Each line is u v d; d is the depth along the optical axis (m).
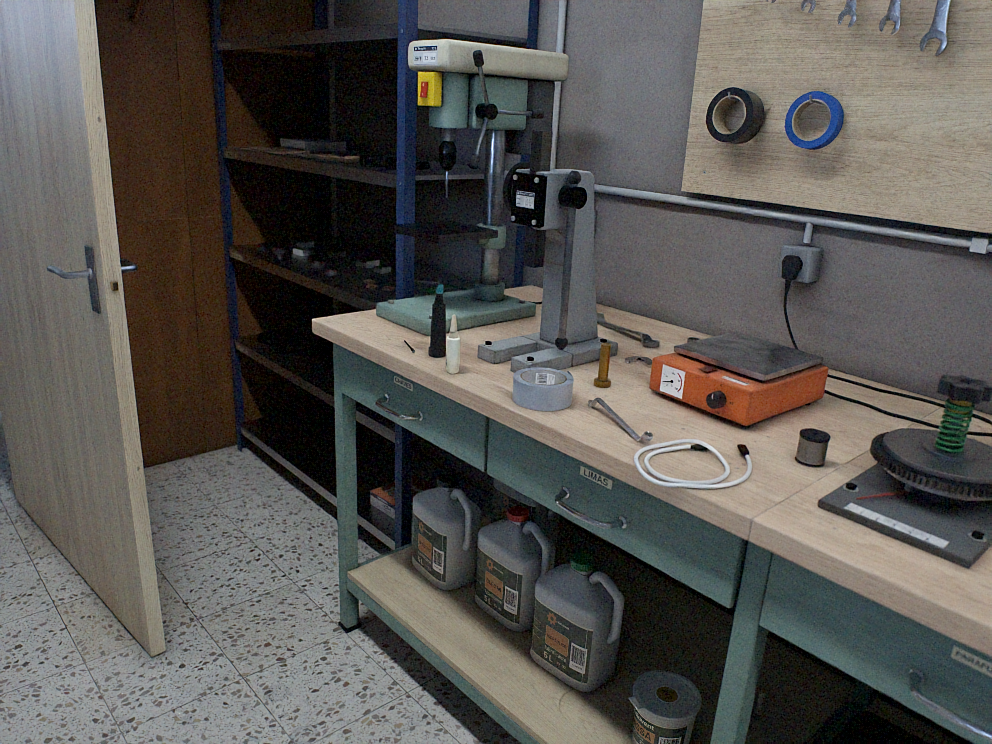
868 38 1.457
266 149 2.714
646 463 1.156
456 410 1.529
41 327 2.043
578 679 1.662
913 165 1.440
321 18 2.926
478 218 2.469
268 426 3.147
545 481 1.367
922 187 1.435
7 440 2.599
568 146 2.127
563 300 1.538
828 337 1.668
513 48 1.739
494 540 1.852
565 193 1.465
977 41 1.321
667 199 1.892
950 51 1.356
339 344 1.775
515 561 1.795
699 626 1.908
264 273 3.110
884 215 1.497
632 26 1.897
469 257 2.539
